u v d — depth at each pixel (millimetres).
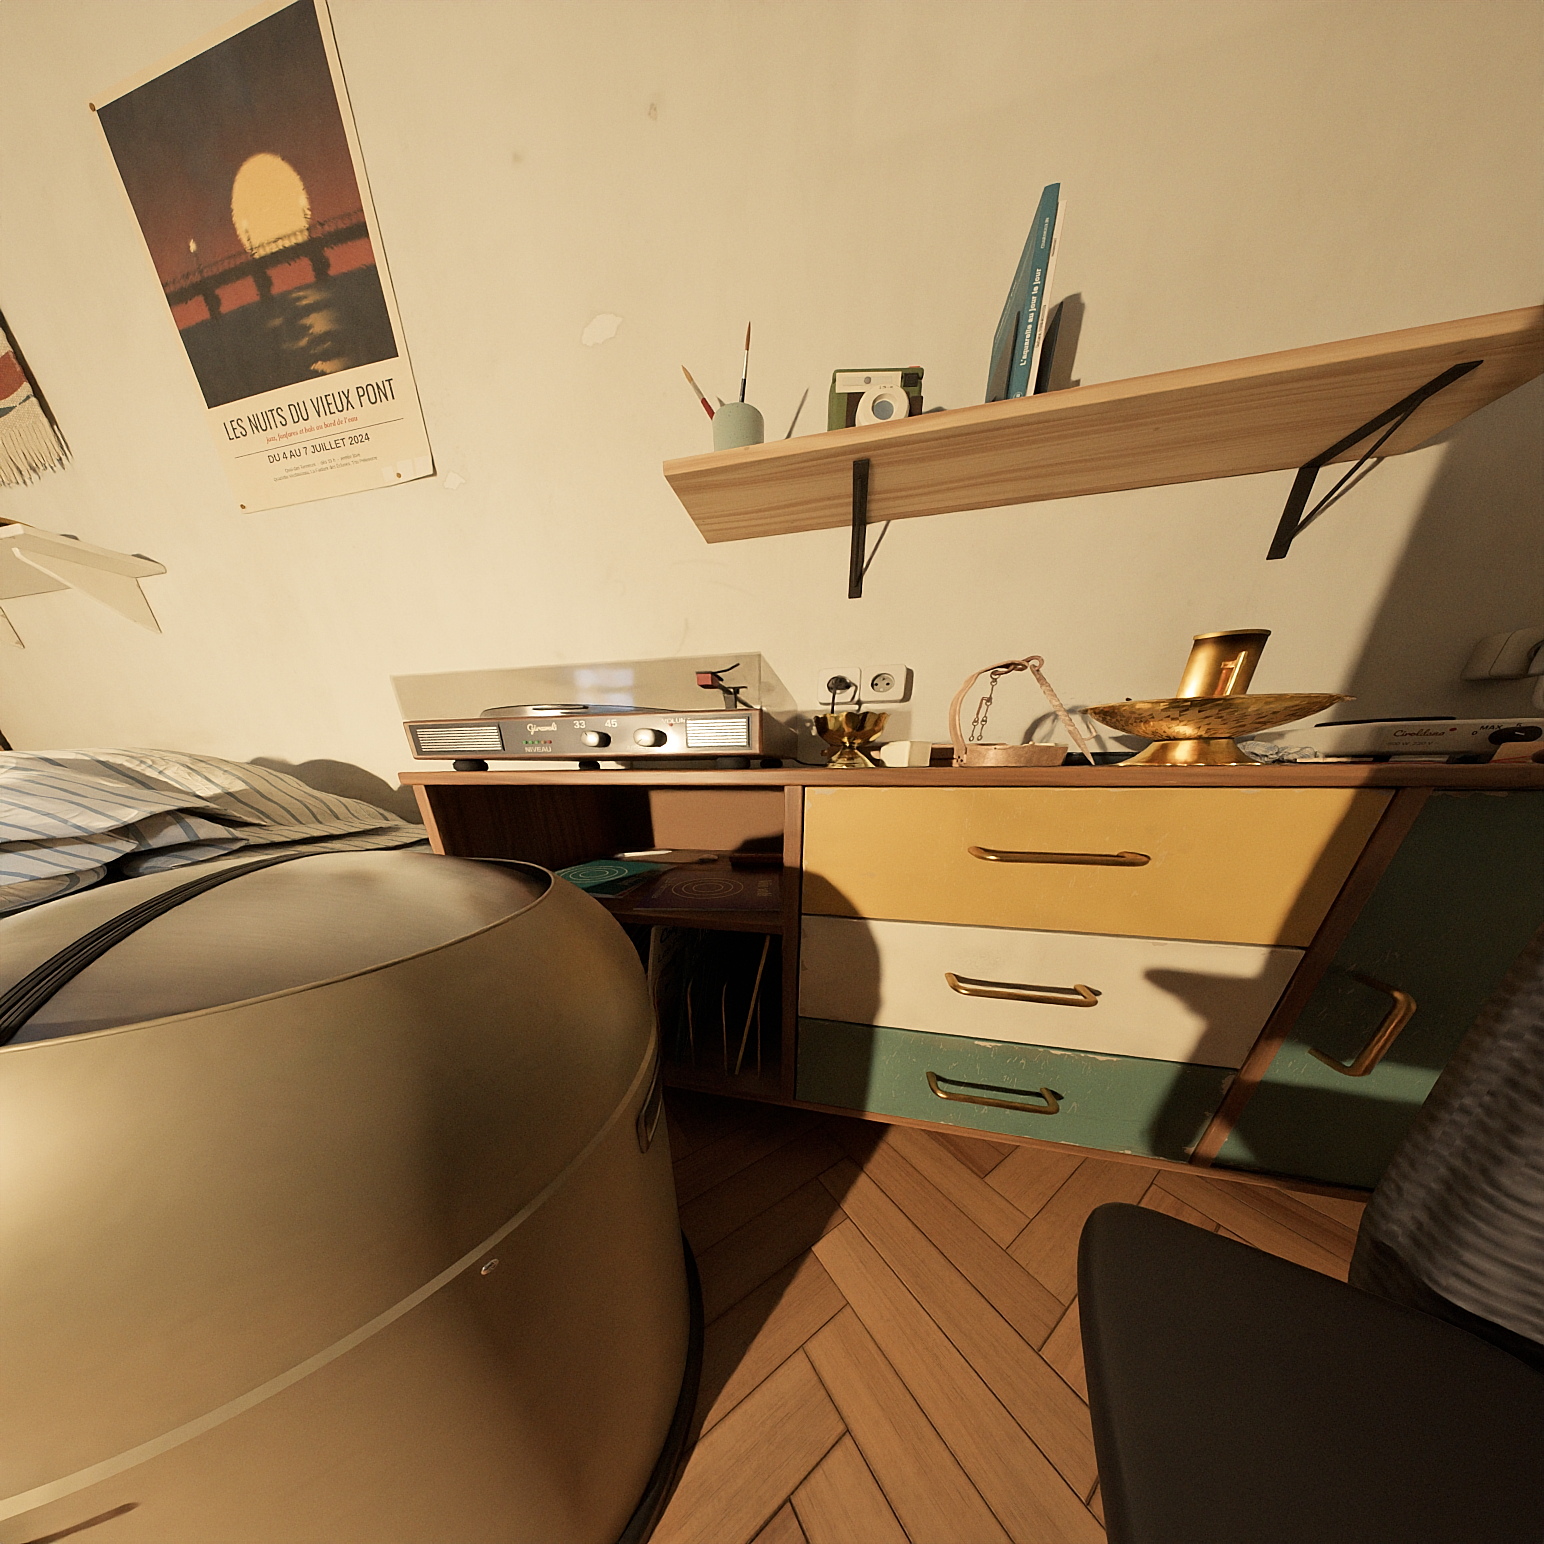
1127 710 376
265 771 829
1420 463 512
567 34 533
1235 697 335
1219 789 329
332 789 1087
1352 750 469
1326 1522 75
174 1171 112
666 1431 345
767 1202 549
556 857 734
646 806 882
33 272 779
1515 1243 100
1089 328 529
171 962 145
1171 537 582
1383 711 601
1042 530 609
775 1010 757
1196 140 464
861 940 445
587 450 693
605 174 572
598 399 665
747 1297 451
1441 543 532
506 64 554
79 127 681
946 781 362
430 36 560
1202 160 467
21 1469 104
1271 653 604
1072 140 481
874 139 511
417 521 794
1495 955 335
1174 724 370
